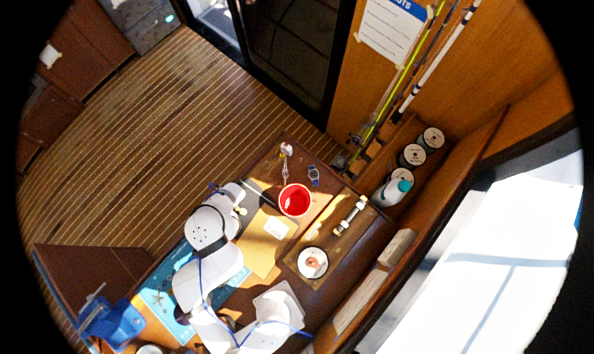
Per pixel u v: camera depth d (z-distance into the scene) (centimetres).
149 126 192.7
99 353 74.5
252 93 199.8
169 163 184.5
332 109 155.9
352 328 54.8
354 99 131.1
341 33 103.3
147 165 184.1
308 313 78.6
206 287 52.6
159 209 175.3
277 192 89.1
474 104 80.7
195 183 180.4
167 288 80.1
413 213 84.8
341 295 80.1
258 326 52.7
